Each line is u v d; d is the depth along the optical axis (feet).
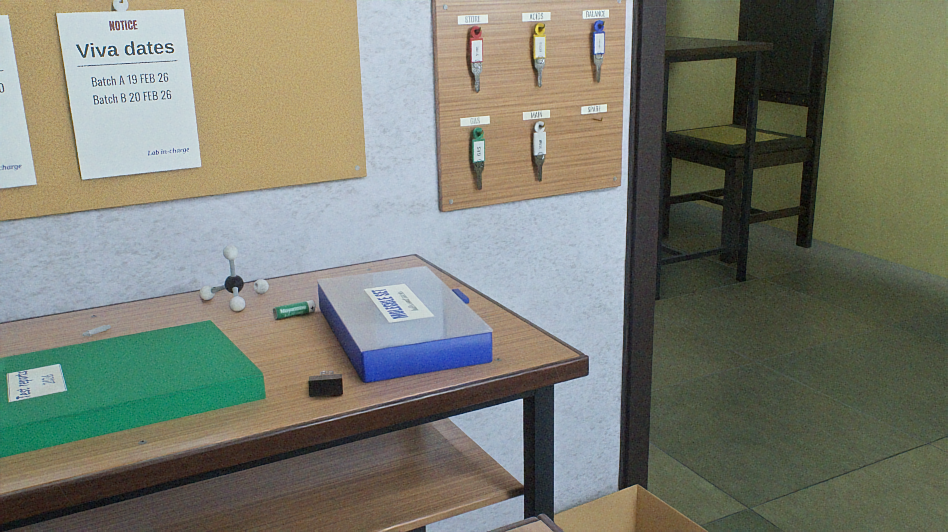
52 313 3.954
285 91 4.131
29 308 3.905
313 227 4.412
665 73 10.290
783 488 7.014
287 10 4.042
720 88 14.739
